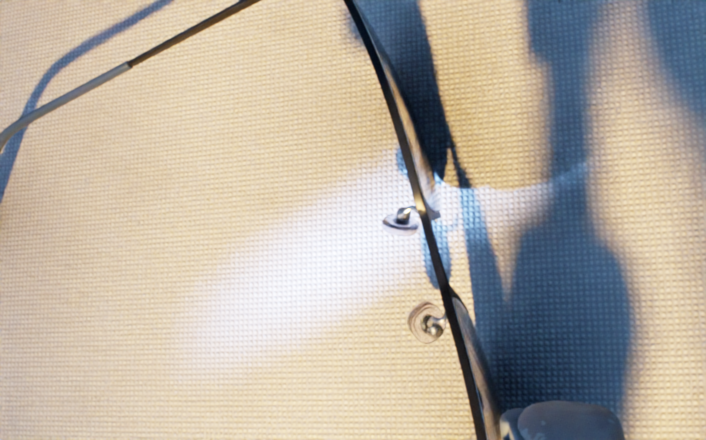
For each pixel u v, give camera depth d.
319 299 0.219
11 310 0.250
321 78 0.229
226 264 0.229
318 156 0.225
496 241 0.206
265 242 0.226
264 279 0.225
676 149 0.196
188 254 0.234
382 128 0.221
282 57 0.234
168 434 0.226
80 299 0.243
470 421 0.201
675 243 0.192
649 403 0.188
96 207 0.246
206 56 0.243
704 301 0.188
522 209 0.205
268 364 0.220
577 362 0.195
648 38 0.202
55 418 0.239
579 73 0.206
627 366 0.191
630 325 0.193
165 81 0.246
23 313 0.249
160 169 0.241
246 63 0.238
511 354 0.200
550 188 0.204
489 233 0.207
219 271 0.229
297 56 0.233
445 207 0.212
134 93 0.249
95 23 0.258
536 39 0.211
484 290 0.205
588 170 0.202
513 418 0.105
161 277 0.235
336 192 0.222
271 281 0.224
